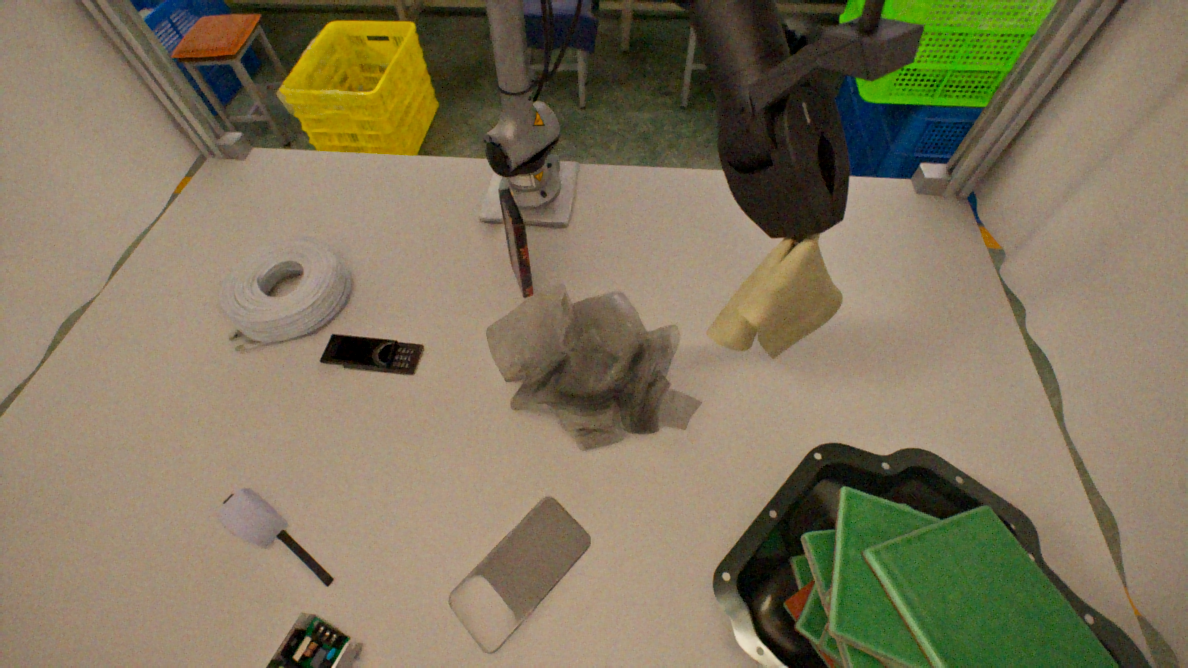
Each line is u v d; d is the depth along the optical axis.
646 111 2.470
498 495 0.611
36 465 0.663
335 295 0.750
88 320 0.791
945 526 0.442
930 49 1.555
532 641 0.527
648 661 0.513
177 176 0.959
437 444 0.650
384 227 0.870
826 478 0.565
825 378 0.673
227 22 2.182
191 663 0.532
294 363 0.729
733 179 0.475
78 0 0.775
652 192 0.884
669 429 0.646
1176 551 0.488
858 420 0.640
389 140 2.159
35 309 0.753
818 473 0.543
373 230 0.868
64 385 0.728
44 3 0.732
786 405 0.655
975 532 0.438
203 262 0.847
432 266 0.816
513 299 0.772
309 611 0.553
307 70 2.166
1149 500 0.527
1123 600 0.520
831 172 0.437
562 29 2.167
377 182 0.935
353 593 0.560
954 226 0.807
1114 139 0.604
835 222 0.447
